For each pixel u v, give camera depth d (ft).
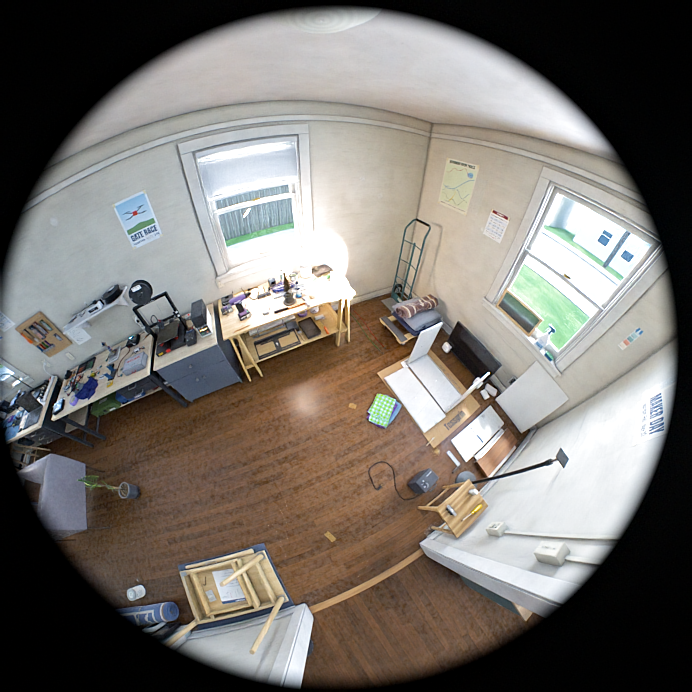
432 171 5.887
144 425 5.928
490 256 5.625
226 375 6.576
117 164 2.336
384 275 9.618
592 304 3.166
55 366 3.972
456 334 7.521
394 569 3.653
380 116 4.124
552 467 2.883
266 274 6.889
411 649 2.101
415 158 5.623
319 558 3.930
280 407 6.784
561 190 2.831
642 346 2.058
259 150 3.856
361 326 9.065
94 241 3.074
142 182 2.971
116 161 2.260
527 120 1.861
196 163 3.391
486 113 2.341
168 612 2.138
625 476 1.101
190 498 4.642
